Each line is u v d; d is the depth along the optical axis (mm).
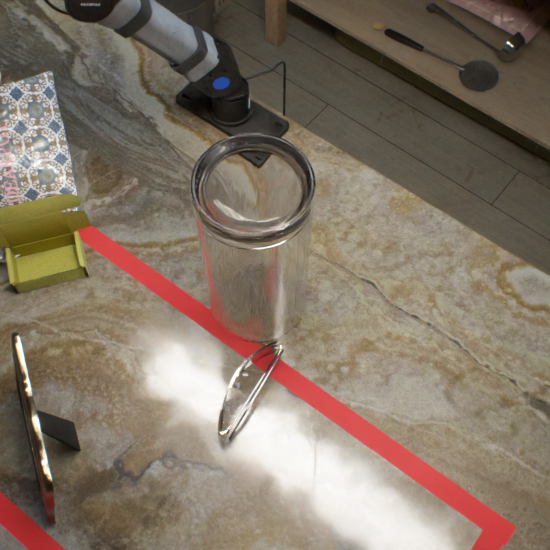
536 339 1119
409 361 1105
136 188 1249
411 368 1100
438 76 2199
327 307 1146
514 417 1066
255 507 1014
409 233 1203
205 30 2354
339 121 2380
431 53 2225
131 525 1006
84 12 999
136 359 1112
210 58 1150
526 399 1077
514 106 2145
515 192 2252
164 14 1092
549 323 1130
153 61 1373
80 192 1246
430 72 2206
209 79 1187
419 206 1226
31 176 1200
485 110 2146
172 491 1025
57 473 1038
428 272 1171
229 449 1050
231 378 1097
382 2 2336
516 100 2155
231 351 1116
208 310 1146
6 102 1172
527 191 2253
